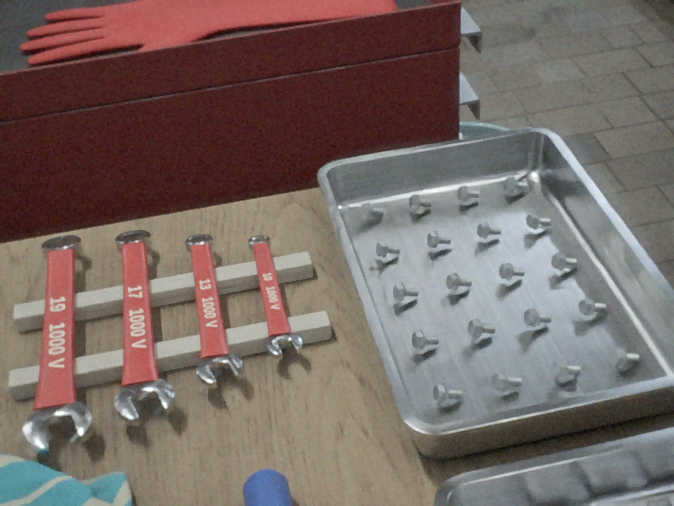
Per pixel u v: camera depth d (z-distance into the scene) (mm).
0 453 613
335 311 719
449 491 537
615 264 714
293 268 741
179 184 933
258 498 561
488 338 683
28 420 625
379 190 816
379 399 648
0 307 749
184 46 851
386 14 872
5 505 580
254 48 866
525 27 2819
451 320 700
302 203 828
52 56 922
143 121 886
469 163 820
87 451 631
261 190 956
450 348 678
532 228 769
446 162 815
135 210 940
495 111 2469
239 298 738
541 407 580
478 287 725
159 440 634
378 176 809
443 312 707
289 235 794
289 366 678
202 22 962
